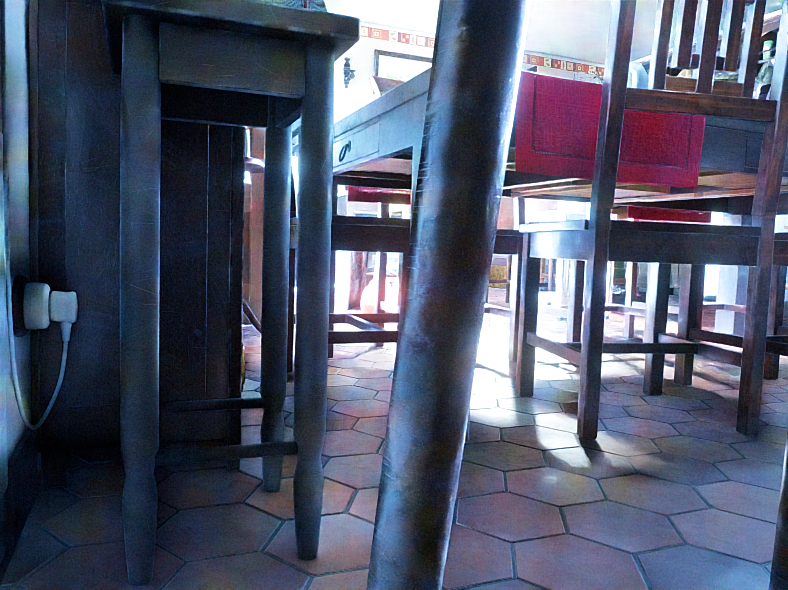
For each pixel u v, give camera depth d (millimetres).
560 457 1224
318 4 757
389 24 6024
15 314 824
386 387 1782
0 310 660
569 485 1078
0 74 748
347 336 1584
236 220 1056
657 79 1268
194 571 755
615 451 1271
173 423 1046
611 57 1246
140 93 668
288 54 734
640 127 1391
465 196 197
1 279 665
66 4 934
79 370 984
